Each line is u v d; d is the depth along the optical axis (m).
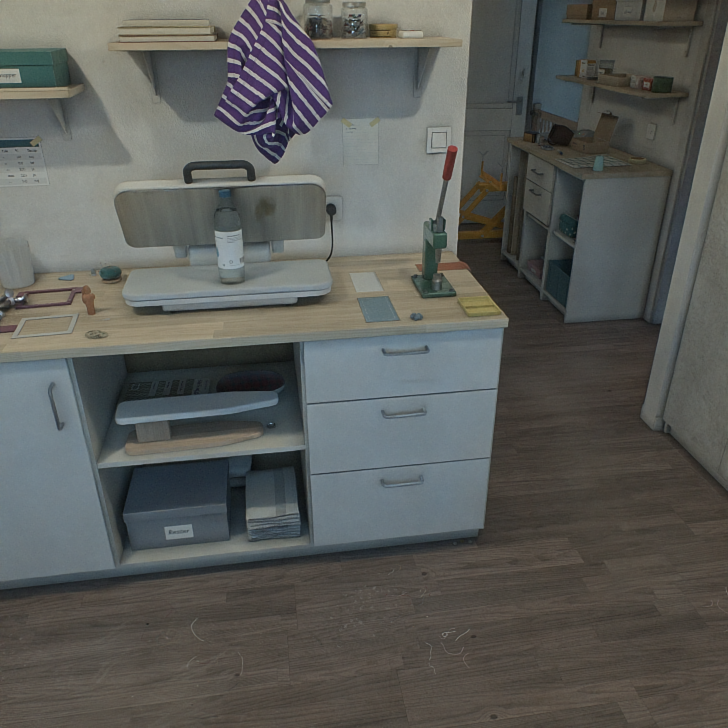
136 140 2.165
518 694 1.875
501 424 3.096
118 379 2.362
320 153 2.271
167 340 1.830
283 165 2.271
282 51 1.897
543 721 1.803
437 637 2.046
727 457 2.580
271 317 1.964
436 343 1.968
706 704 1.845
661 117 3.829
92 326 1.914
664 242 3.867
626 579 2.251
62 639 2.045
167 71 2.087
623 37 4.158
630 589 2.212
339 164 2.298
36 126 2.102
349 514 2.213
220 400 2.080
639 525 2.486
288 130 2.004
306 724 1.798
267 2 1.890
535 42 5.452
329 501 2.175
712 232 2.573
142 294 1.932
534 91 5.564
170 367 2.524
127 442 2.076
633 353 3.728
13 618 2.117
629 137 4.175
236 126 1.935
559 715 1.818
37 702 1.859
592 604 2.157
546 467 2.804
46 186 2.187
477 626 2.082
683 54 3.591
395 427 2.082
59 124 2.109
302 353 1.936
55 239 2.268
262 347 2.544
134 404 2.061
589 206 3.764
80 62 2.040
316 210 2.055
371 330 1.902
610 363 3.624
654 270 3.988
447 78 2.223
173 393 2.343
